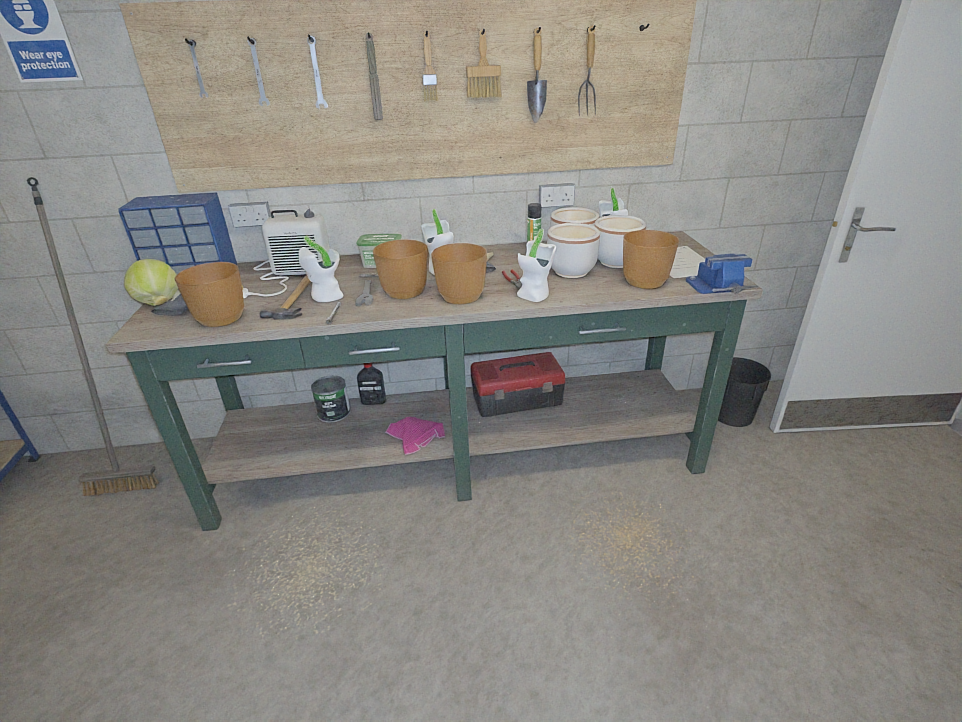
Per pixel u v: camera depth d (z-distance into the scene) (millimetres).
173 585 1997
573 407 2508
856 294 2248
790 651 1728
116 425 2618
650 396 2565
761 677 1663
